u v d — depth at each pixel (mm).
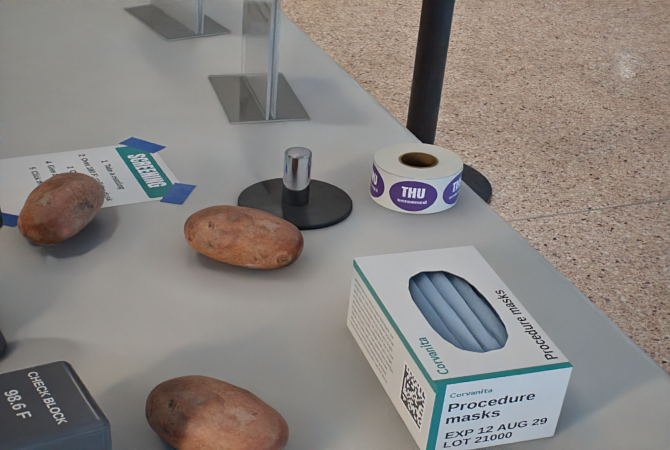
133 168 1238
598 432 896
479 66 3359
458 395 826
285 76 1494
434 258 969
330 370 945
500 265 1111
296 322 1003
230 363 944
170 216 1152
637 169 2821
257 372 936
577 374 962
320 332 992
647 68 3439
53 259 1066
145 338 966
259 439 807
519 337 874
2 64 1470
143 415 877
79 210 1076
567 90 3242
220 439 806
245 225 1053
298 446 858
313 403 905
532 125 3012
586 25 3749
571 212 2601
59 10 1662
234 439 805
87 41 1559
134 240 1106
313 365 949
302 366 947
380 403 911
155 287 1036
